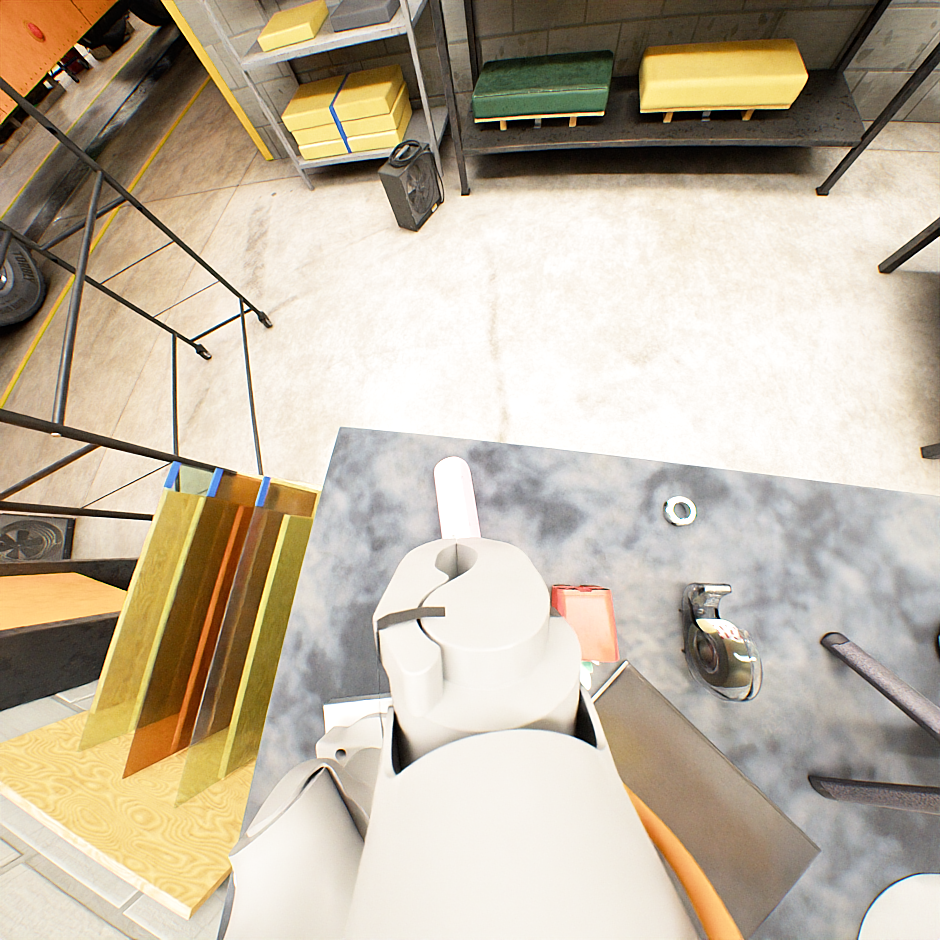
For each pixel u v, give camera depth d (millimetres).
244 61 1325
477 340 1395
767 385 1141
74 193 2649
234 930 126
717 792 227
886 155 1325
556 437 1223
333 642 317
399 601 94
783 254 1272
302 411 1452
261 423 1477
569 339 1324
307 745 294
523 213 1563
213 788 480
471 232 1582
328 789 186
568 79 1235
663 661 266
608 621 236
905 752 219
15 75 1797
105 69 3639
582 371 1277
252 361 1596
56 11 1892
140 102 2997
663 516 298
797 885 209
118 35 3732
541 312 1382
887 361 1087
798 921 203
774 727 239
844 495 274
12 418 513
